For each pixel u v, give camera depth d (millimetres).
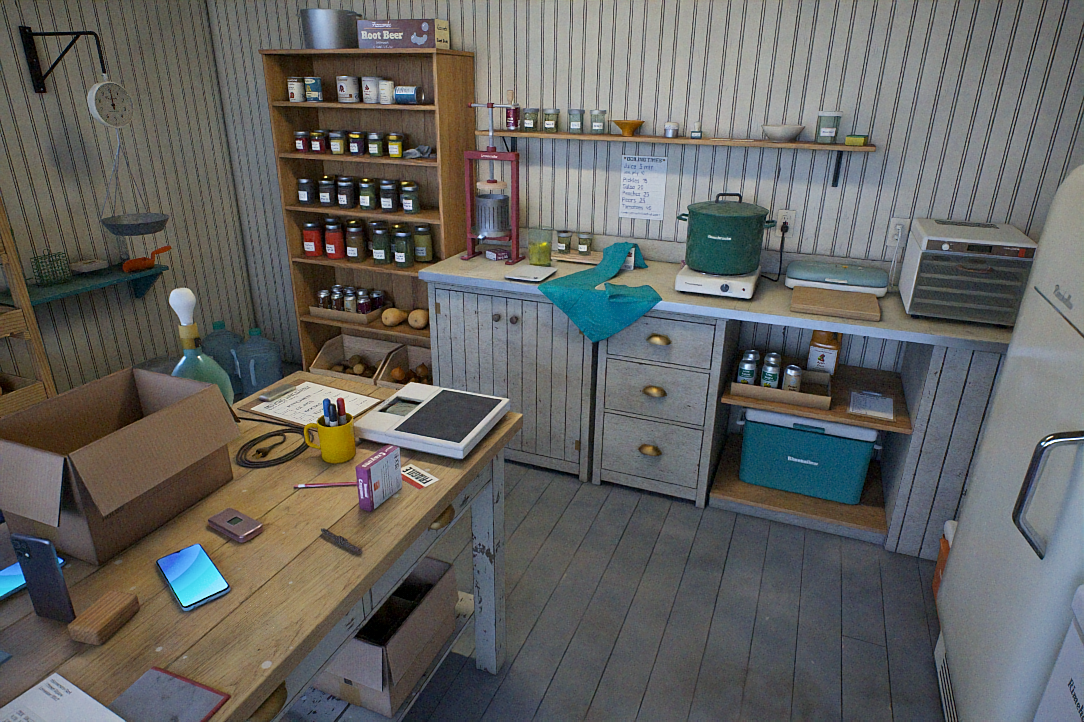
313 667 1175
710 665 2089
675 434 2796
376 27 3063
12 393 2576
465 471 1534
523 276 2818
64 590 1062
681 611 2303
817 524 2728
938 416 2383
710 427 2727
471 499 1687
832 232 2862
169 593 1156
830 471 2747
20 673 995
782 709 1944
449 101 3038
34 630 1074
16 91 2859
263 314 4268
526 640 2173
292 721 1635
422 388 1836
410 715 1909
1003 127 2518
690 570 2500
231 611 1120
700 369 2659
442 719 1898
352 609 1262
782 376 2851
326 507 1397
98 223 3271
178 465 1295
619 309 2644
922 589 2422
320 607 1130
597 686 2011
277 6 3485
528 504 2881
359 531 1323
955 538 1895
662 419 2797
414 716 1906
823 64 2665
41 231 3035
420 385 1854
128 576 1194
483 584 1930
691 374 2679
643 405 2806
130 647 1044
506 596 2360
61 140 3055
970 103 2531
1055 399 1332
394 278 3768
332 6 3367
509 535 2681
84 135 3147
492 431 1714
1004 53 2443
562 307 2728
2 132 2834
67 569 1209
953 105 2553
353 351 4035
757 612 2303
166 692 964
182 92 3586
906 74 2574
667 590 2399
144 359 3618
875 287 2625
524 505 2874
